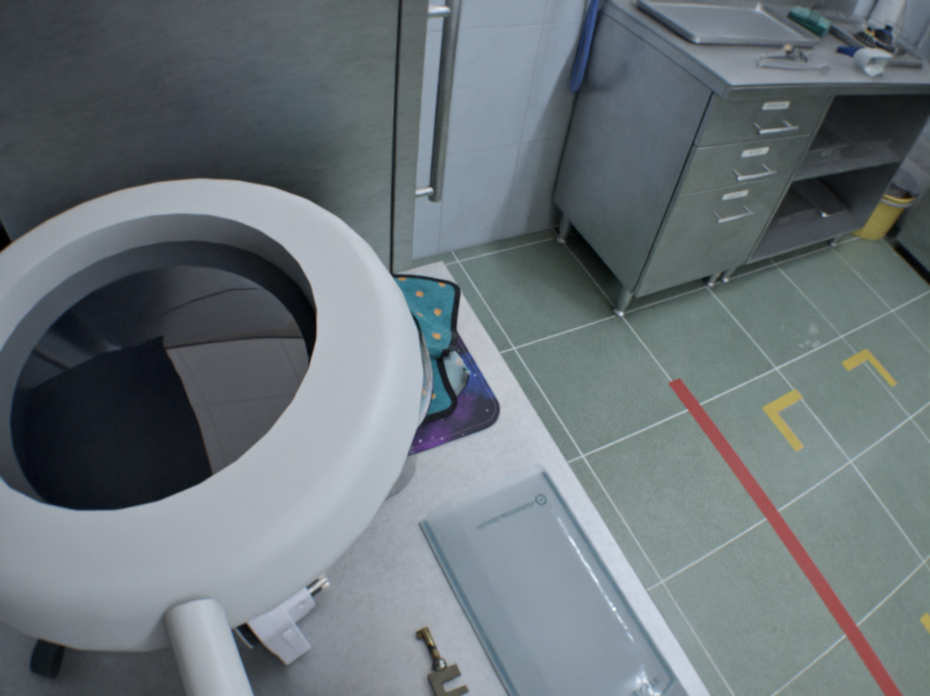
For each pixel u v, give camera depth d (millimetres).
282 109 694
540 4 1509
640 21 1444
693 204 1606
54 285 204
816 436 1787
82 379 174
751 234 1890
